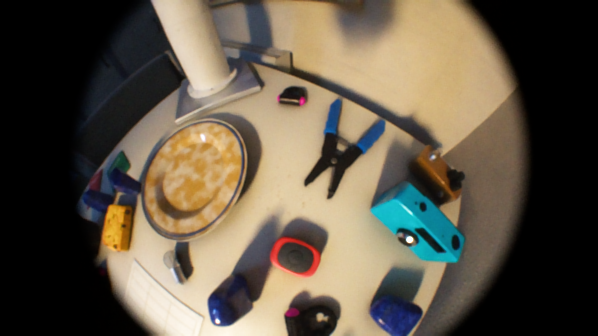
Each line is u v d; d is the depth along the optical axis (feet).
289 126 0.788
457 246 0.304
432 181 0.564
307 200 0.601
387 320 0.295
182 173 0.628
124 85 0.695
